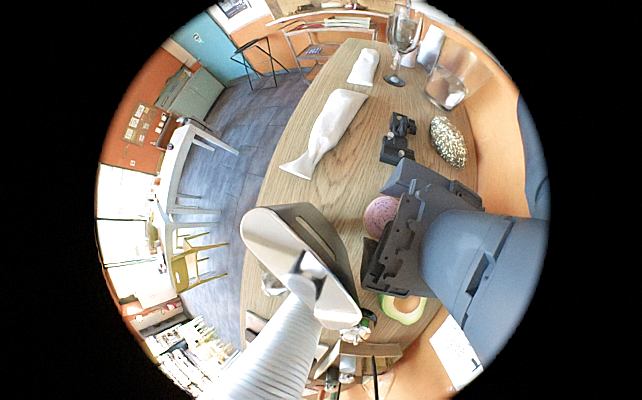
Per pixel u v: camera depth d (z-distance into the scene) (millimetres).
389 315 136
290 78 1288
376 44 204
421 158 183
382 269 83
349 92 186
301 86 1241
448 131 139
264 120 1288
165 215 695
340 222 203
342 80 215
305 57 712
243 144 1318
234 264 1264
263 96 1337
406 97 189
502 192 78
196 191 1467
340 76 216
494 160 94
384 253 80
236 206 1281
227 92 1562
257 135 1288
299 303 135
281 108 1260
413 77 184
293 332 86
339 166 207
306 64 1126
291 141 224
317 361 182
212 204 1366
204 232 1386
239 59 869
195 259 858
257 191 1239
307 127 220
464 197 71
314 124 200
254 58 948
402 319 132
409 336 161
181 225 789
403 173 90
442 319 130
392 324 174
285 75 1312
